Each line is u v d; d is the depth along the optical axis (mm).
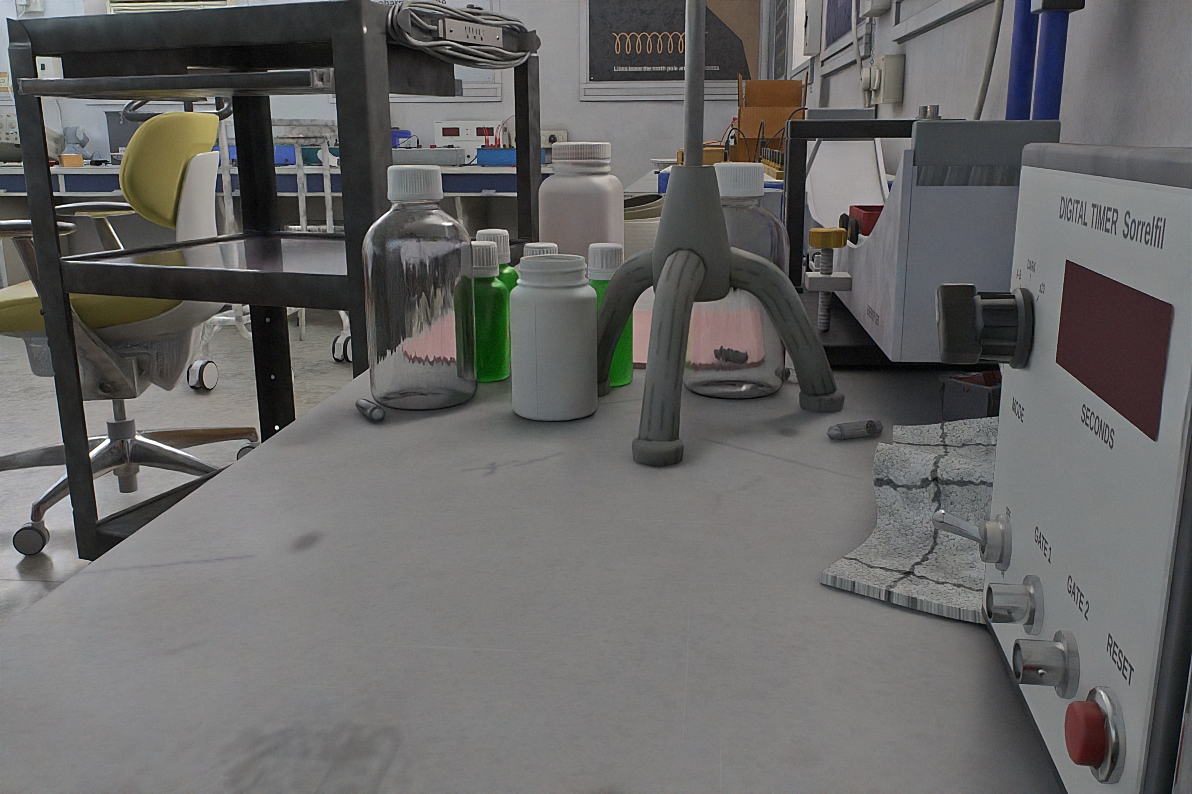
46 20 1650
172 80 1536
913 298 547
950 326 277
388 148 1525
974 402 520
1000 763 264
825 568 381
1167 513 179
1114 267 210
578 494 460
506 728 280
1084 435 225
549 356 564
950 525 292
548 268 559
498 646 325
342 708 290
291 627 338
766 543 405
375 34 1471
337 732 279
